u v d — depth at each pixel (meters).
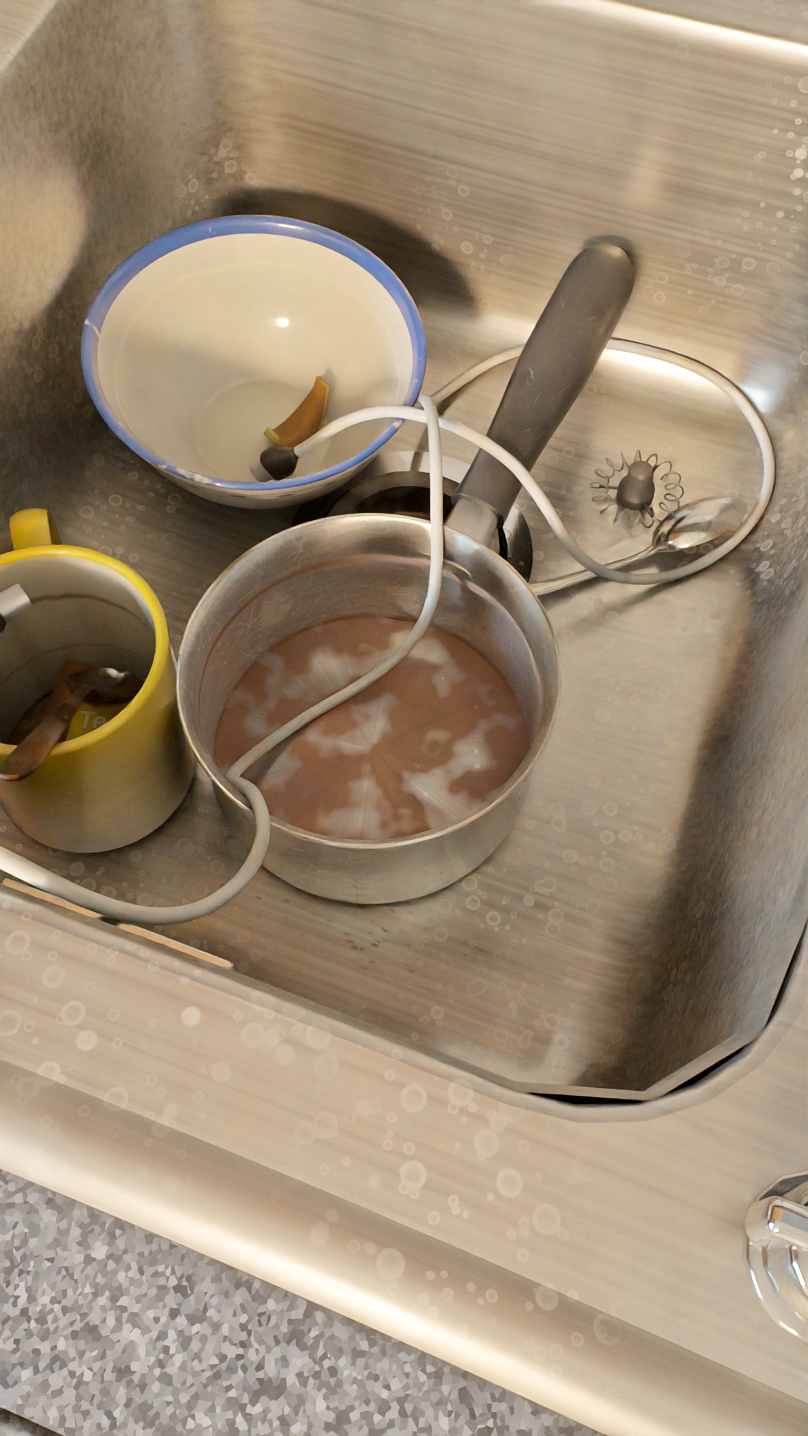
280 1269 0.259
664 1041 0.398
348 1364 0.255
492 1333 0.252
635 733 0.496
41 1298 0.260
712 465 0.559
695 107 0.474
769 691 0.445
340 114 0.532
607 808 0.480
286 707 0.498
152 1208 0.263
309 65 0.519
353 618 0.519
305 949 0.453
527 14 0.468
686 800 0.474
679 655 0.511
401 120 0.524
